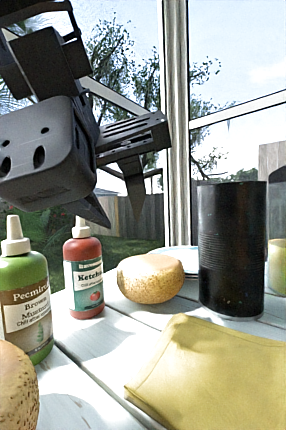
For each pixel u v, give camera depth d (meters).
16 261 0.201
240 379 0.182
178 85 0.848
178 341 0.235
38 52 0.111
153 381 0.183
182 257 0.528
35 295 0.208
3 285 0.192
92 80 0.543
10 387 0.115
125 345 0.238
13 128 0.091
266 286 0.377
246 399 0.164
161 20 0.826
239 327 0.262
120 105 0.631
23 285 0.199
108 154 0.171
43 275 0.219
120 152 0.169
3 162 0.084
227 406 0.159
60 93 0.125
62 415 0.162
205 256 0.295
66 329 0.274
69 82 0.122
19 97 0.126
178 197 0.895
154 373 0.192
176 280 0.300
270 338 0.239
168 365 0.201
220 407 0.159
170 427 0.148
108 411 0.163
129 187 0.183
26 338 0.203
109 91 0.593
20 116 0.094
